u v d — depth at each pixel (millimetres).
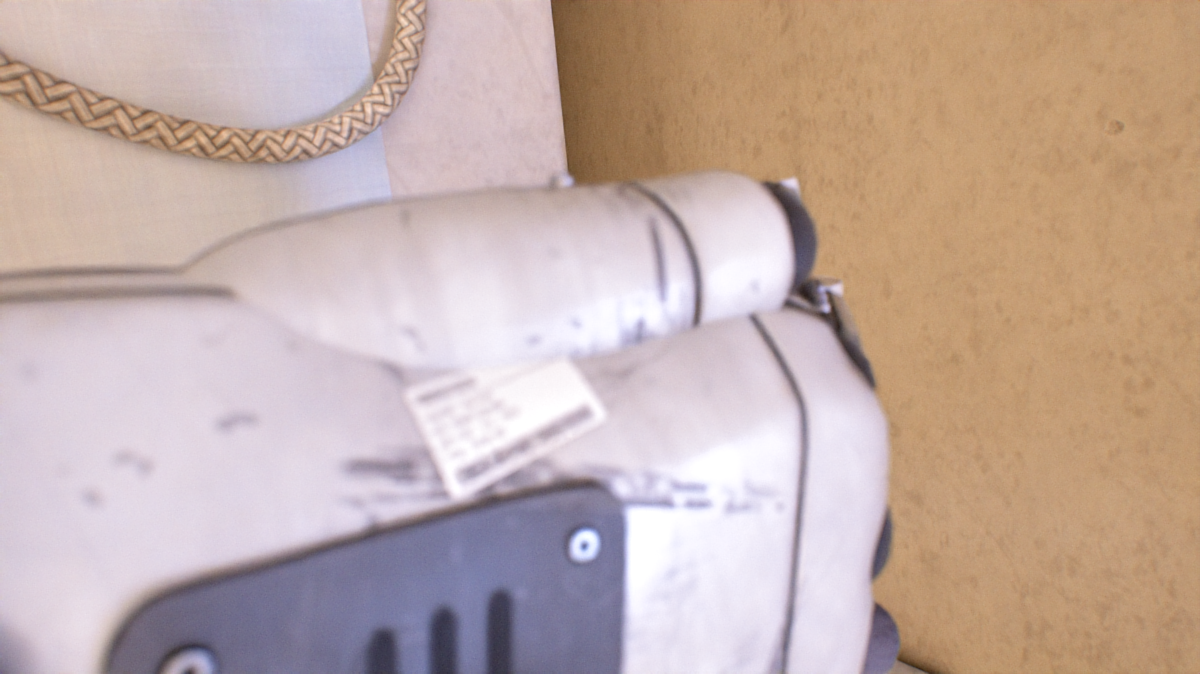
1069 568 321
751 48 369
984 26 296
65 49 194
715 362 81
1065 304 299
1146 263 278
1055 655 334
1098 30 272
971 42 301
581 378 74
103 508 51
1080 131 283
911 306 342
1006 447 327
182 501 53
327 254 68
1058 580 325
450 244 71
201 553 53
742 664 84
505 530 65
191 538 53
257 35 226
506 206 76
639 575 73
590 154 460
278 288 65
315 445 59
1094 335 294
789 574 85
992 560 343
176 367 57
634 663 75
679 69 401
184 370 58
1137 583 304
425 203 75
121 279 64
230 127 216
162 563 51
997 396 325
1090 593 317
